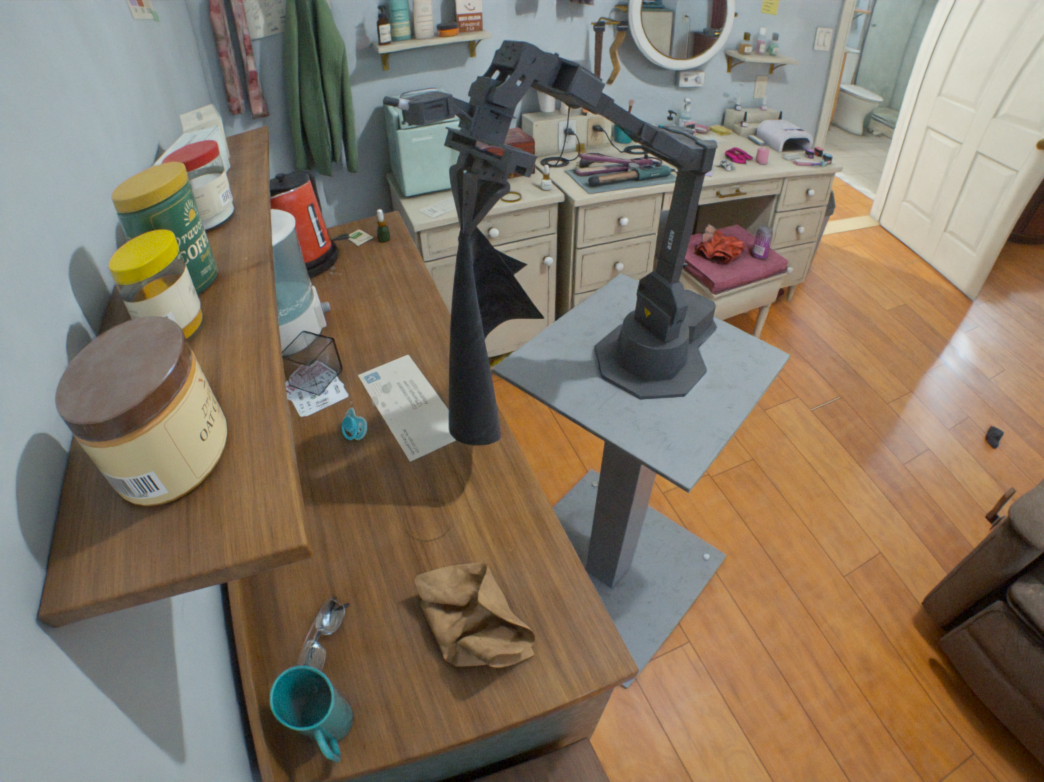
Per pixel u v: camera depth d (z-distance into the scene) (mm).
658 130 720
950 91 2478
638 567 1695
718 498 1882
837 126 4877
